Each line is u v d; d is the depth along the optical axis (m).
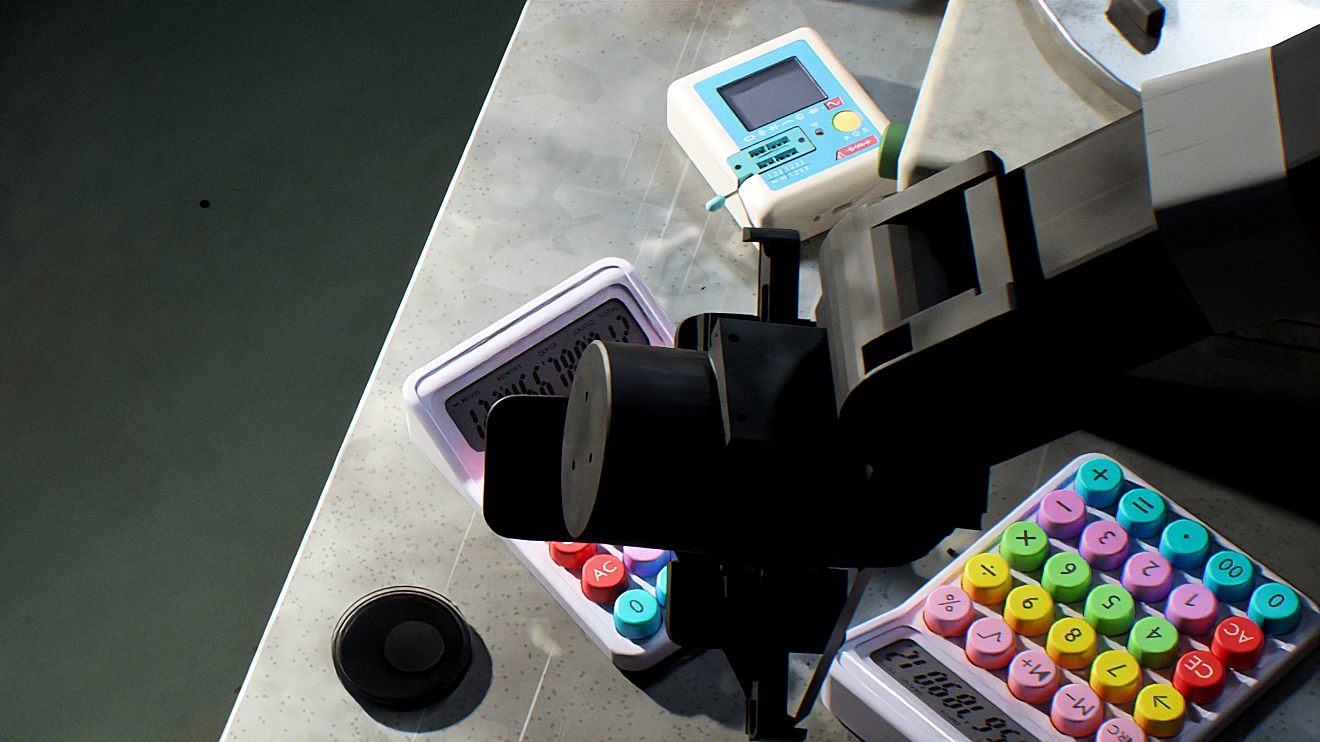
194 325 2.480
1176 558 1.182
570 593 1.219
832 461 0.934
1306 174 0.826
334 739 1.210
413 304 1.335
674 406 0.941
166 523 2.367
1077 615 1.180
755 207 1.308
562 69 1.404
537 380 1.276
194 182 2.572
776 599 1.060
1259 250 0.841
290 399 2.421
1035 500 1.213
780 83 1.347
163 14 2.696
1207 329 0.872
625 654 1.199
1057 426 0.903
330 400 2.414
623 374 0.945
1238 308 0.863
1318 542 1.198
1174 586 1.181
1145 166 0.862
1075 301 0.865
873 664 1.164
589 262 1.334
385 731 1.209
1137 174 0.862
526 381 1.276
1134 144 0.868
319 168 2.561
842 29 1.393
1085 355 0.883
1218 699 1.150
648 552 1.214
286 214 2.536
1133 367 0.887
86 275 2.529
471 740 1.200
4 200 2.592
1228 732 1.155
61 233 2.560
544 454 1.024
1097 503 1.205
